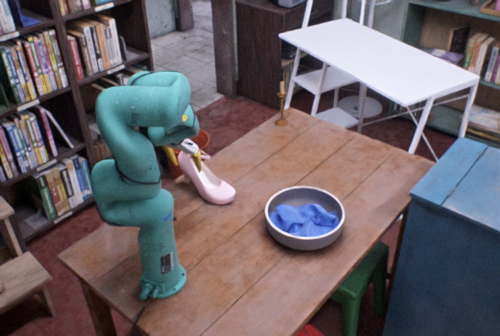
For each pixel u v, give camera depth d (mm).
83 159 2594
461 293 1520
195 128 1343
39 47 2177
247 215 1595
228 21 3462
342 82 3036
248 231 1534
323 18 3775
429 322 1667
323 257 1439
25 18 2133
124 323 2137
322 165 1814
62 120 2584
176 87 1037
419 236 1529
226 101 3773
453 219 1418
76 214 2728
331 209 1577
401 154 1864
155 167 1098
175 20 5005
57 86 2311
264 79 3584
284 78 3588
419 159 1836
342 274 1385
